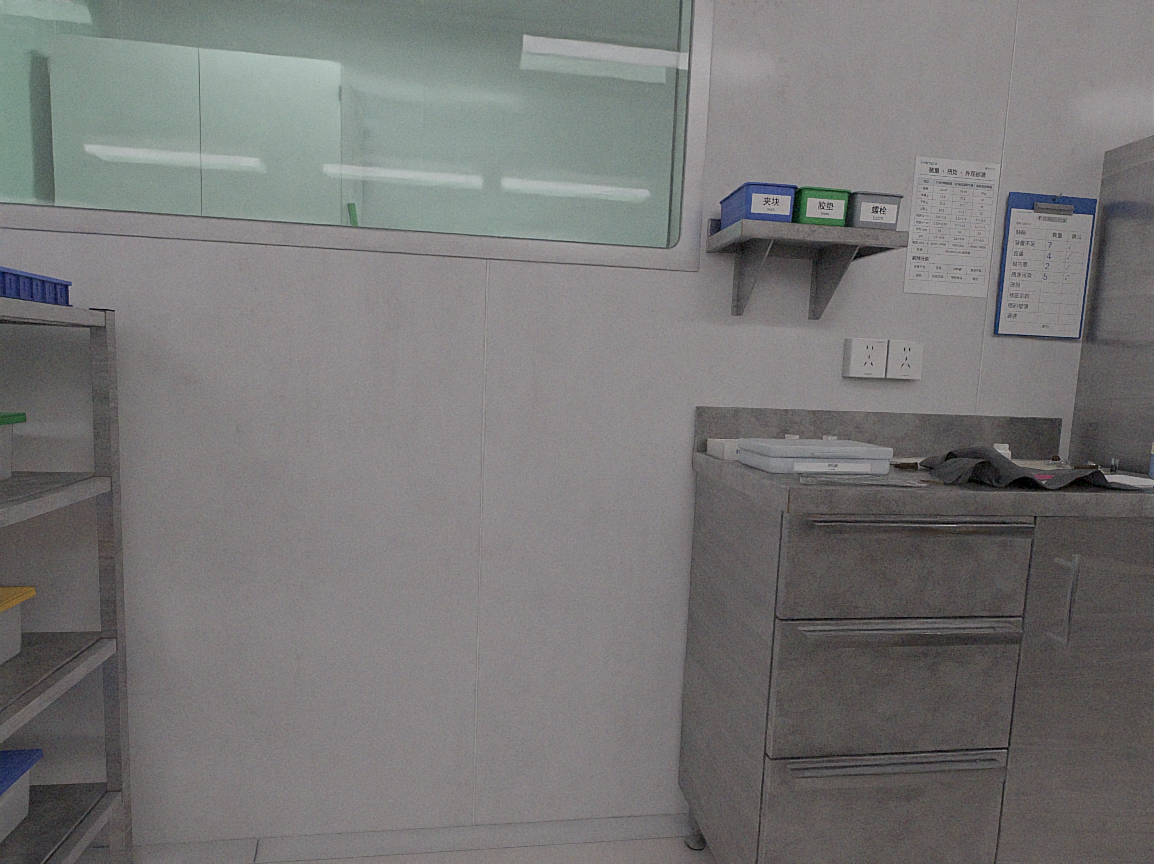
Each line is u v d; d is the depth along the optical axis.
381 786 1.508
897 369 1.533
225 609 1.416
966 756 1.174
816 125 1.478
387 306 1.394
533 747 1.549
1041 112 1.550
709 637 1.409
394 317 1.398
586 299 1.450
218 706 1.437
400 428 1.425
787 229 1.289
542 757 1.555
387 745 1.499
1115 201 1.554
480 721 1.524
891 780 1.119
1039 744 1.193
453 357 1.424
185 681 1.421
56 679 1.126
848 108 1.484
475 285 1.414
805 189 1.297
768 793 1.128
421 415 1.429
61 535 1.355
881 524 1.064
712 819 1.367
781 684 1.108
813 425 1.530
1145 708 1.217
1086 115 1.567
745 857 1.204
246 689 1.441
